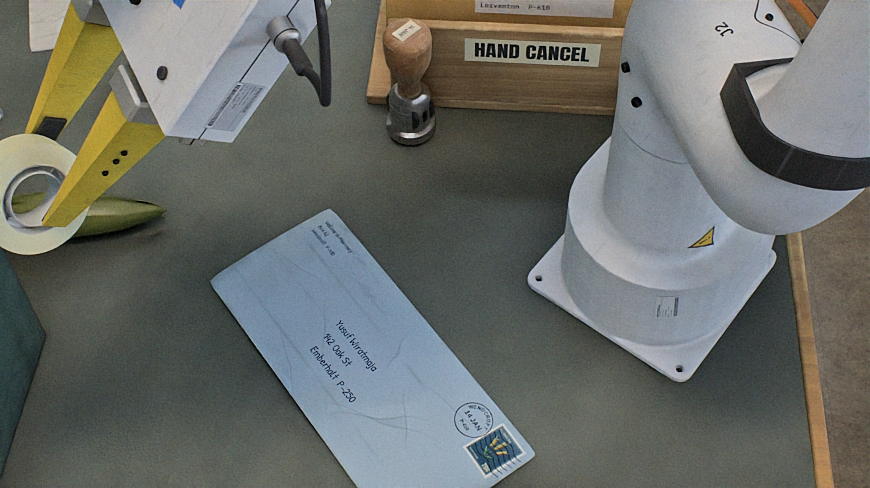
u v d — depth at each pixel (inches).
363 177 36.55
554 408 31.56
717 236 30.84
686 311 31.04
